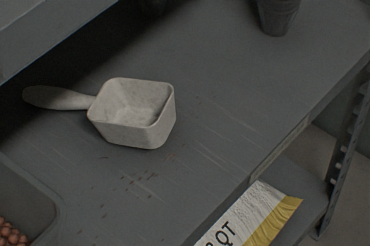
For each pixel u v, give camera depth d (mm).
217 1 928
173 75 841
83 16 361
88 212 716
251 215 1127
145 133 716
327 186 1249
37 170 749
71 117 797
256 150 768
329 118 1456
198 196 729
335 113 1432
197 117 797
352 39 883
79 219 710
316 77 840
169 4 924
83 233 700
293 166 1277
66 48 869
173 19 905
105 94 771
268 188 1176
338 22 903
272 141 776
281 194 1183
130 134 729
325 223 1307
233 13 913
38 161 757
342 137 1141
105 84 770
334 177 1227
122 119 789
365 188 1401
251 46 873
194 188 735
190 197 728
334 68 850
